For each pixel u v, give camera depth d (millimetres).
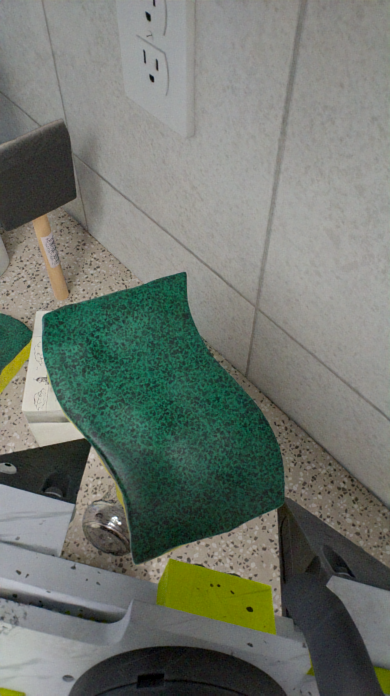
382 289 335
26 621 134
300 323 421
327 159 311
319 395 458
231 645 134
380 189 295
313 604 78
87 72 454
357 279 347
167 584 142
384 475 450
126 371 237
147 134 437
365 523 464
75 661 138
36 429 470
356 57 263
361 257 334
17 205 468
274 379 502
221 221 426
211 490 224
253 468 228
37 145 444
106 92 449
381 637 165
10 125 648
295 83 299
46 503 166
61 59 474
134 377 236
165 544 216
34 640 135
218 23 317
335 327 391
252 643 136
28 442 502
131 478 224
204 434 231
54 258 538
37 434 477
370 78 264
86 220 632
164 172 449
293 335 438
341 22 259
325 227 343
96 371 237
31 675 141
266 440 232
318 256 363
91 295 592
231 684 129
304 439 504
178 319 246
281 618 158
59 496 174
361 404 419
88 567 151
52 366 236
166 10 335
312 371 446
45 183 469
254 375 528
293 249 379
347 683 65
